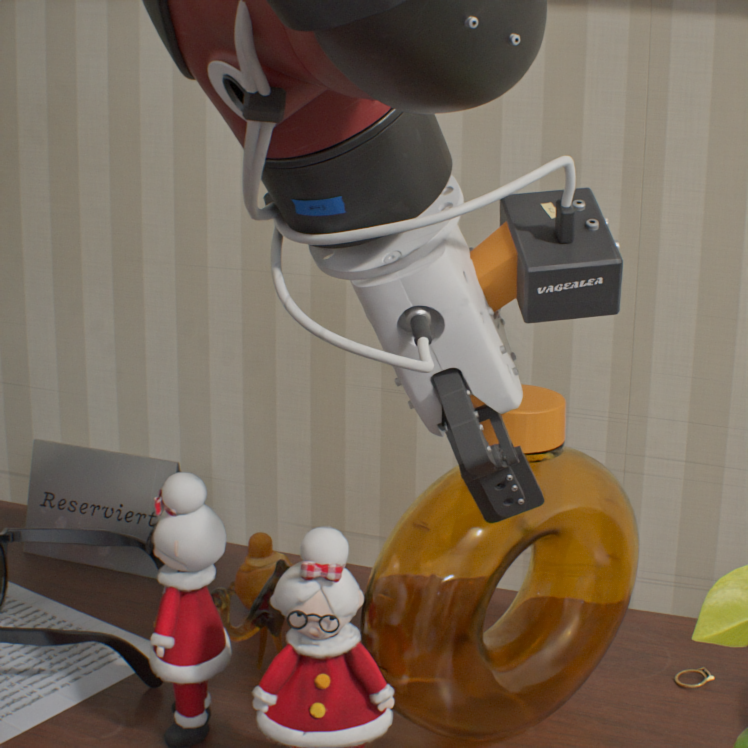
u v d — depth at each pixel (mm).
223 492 1020
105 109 973
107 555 967
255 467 1006
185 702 740
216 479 1019
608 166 869
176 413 1016
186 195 969
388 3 396
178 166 965
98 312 1016
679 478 905
